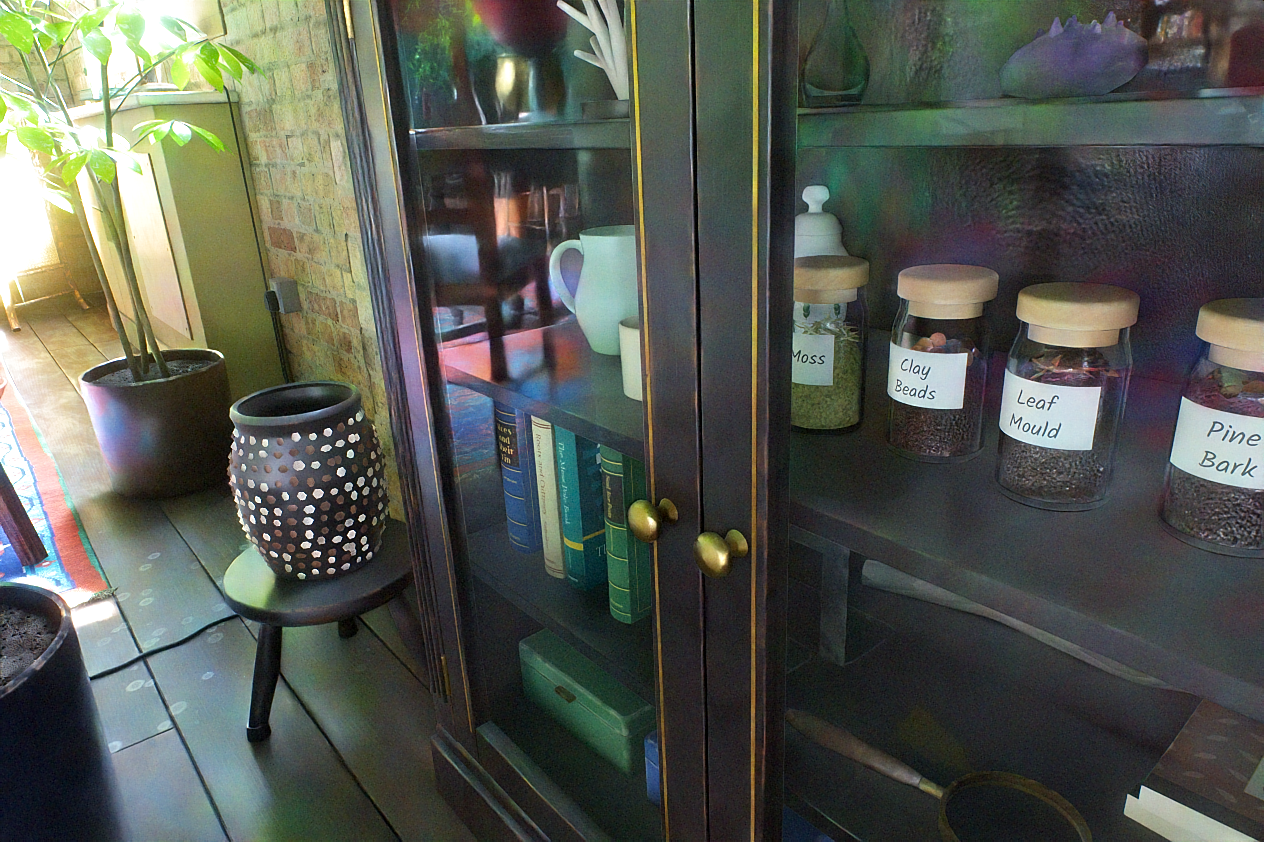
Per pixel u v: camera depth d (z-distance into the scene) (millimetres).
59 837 838
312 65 1833
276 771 1082
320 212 2016
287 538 1054
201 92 2200
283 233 2266
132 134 2420
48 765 821
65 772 843
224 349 2407
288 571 1086
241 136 2301
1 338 3591
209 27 2280
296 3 1816
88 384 1832
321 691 1231
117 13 1533
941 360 500
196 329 2425
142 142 2347
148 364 1967
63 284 4454
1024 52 520
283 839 977
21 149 1707
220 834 990
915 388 513
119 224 1805
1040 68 507
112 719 1195
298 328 2380
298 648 1336
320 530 1057
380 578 1106
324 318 2189
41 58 1791
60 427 2431
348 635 1350
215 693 1239
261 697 1121
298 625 1056
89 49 1510
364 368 2060
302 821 1001
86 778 875
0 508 1581
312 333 2293
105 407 1836
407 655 1303
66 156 1602
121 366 2029
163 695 1241
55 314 4034
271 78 2039
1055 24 508
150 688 1258
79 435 2356
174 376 1851
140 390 1822
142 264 2779
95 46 1526
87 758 879
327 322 2177
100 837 895
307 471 1031
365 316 1356
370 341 1373
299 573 1090
